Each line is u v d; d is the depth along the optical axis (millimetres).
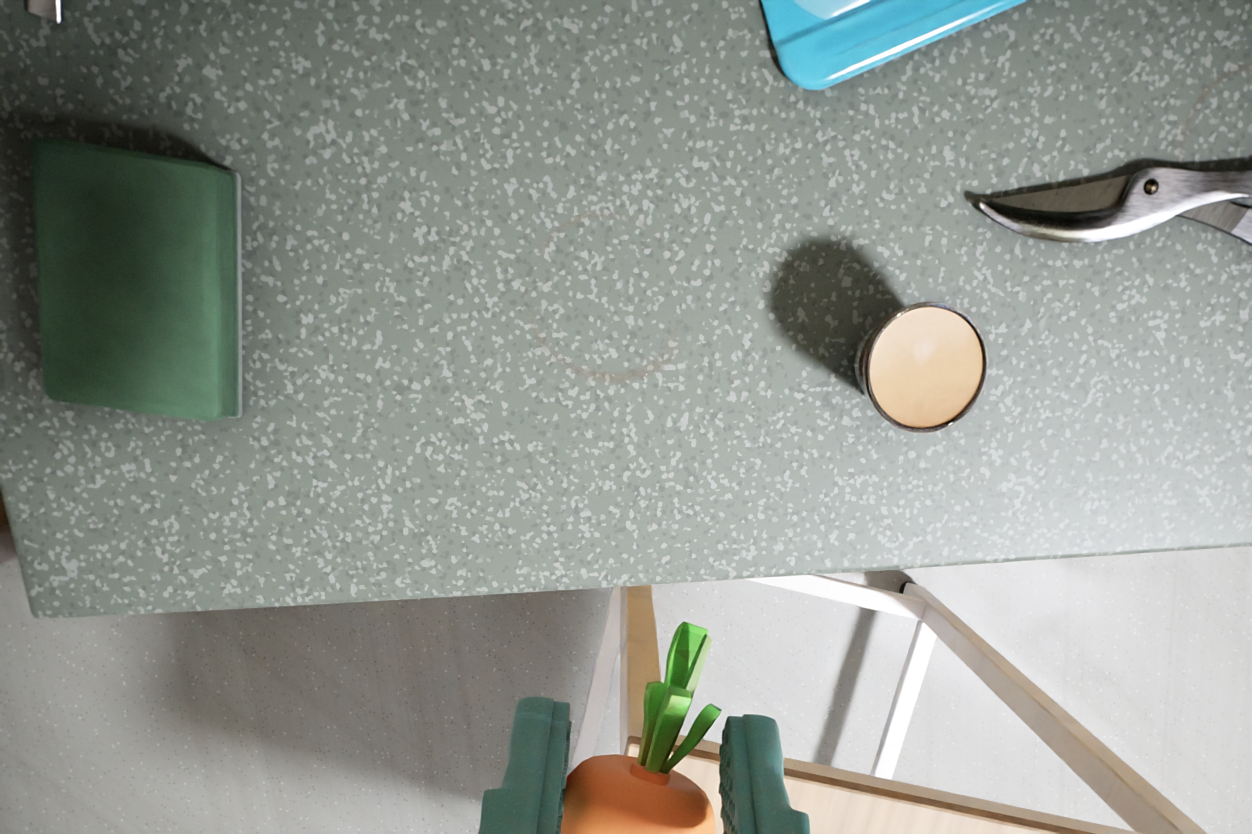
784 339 532
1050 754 1596
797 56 489
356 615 1456
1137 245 533
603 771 248
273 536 540
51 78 478
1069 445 558
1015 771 1600
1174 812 795
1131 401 555
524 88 492
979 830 685
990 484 561
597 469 543
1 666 1440
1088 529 572
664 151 504
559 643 1489
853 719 1556
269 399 522
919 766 1585
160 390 484
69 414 517
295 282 508
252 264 504
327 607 1450
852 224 520
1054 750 961
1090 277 535
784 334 531
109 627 1436
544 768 229
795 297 527
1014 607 1526
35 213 462
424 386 525
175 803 1513
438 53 486
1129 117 516
